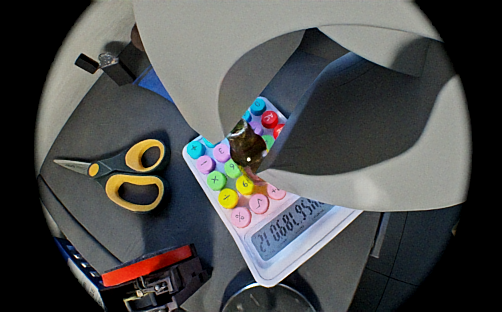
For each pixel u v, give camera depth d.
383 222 0.215
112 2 0.255
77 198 0.209
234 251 0.169
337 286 0.148
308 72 0.234
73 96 0.265
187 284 0.121
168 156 0.209
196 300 0.156
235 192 0.172
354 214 0.141
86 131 0.247
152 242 0.180
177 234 0.181
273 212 0.167
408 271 0.793
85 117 0.257
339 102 0.063
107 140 0.235
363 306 0.770
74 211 0.203
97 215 0.198
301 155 0.057
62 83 0.240
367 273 0.825
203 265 0.168
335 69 0.086
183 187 0.198
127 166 0.202
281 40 0.064
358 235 0.161
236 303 0.142
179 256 0.130
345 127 0.051
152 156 0.217
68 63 0.237
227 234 0.176
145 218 0.190
